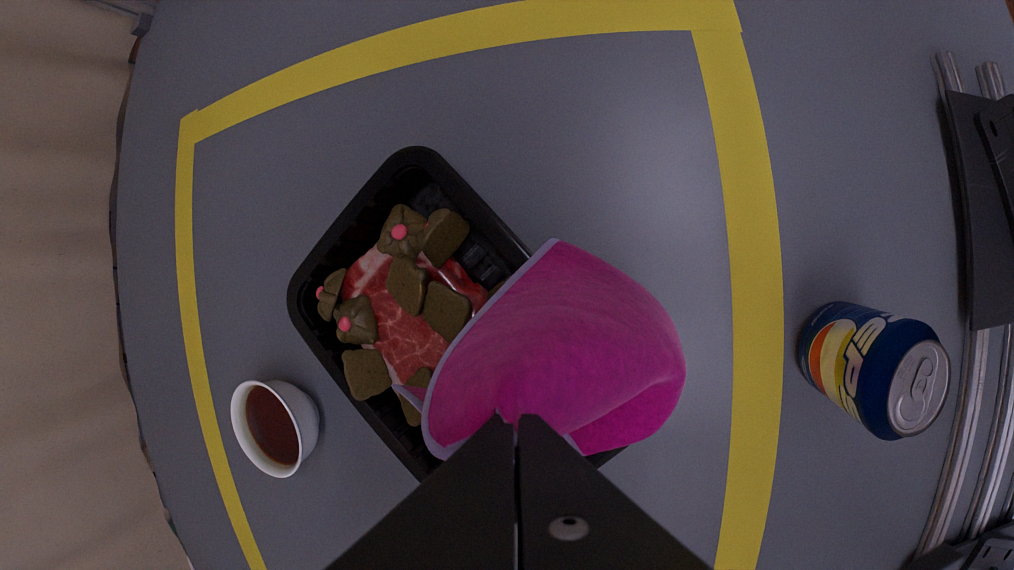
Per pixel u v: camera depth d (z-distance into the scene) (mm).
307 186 338
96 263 409
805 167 250
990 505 189
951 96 183
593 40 277
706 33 257
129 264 424
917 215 227
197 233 378
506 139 298
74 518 291
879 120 228
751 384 271
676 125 270
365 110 321
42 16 236
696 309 278
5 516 199
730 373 275
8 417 239
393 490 342
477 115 301
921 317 231
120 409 422
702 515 285
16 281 270
